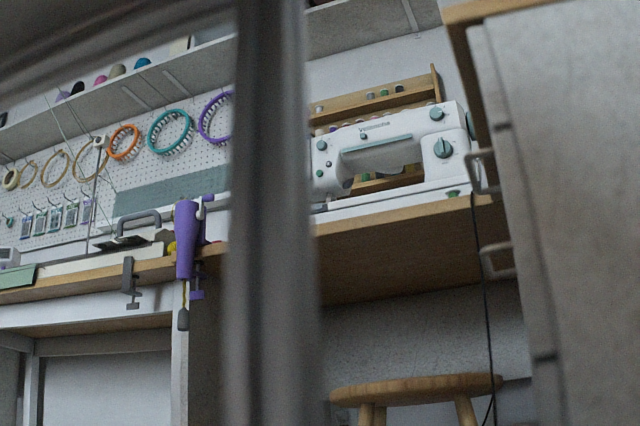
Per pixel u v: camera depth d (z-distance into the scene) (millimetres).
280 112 315
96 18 430
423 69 1768
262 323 277
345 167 1232
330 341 1442
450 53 1753
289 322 263
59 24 447
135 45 432
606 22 442
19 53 461
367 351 1394
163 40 430
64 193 2077
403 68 1798
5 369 1772
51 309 1323
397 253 1101
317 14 1739
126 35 419
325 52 1920
